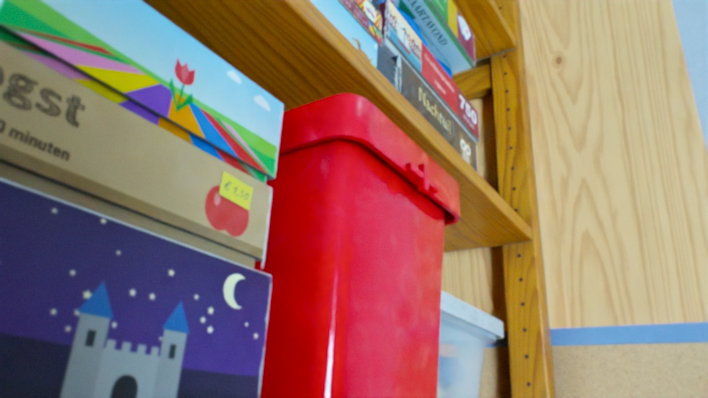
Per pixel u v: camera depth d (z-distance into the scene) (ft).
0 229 0.592
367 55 1.401
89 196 0.705
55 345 0.619
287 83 1.297
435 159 1.625
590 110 2.488
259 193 0.967
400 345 1.118
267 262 1.076
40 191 0.653
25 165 0.632
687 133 2.217
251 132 0.986
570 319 2.217
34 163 0.642
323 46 1.161
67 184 0.672
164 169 0.800
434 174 1.302
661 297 2.062
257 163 0.984
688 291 2.019
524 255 2.287
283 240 1.071
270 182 1.145
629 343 2.060
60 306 0.632
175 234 0.810
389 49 1.575
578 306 2.218
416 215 1.265
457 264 2.591
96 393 0.649
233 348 0.845
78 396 0.631
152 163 0.784
